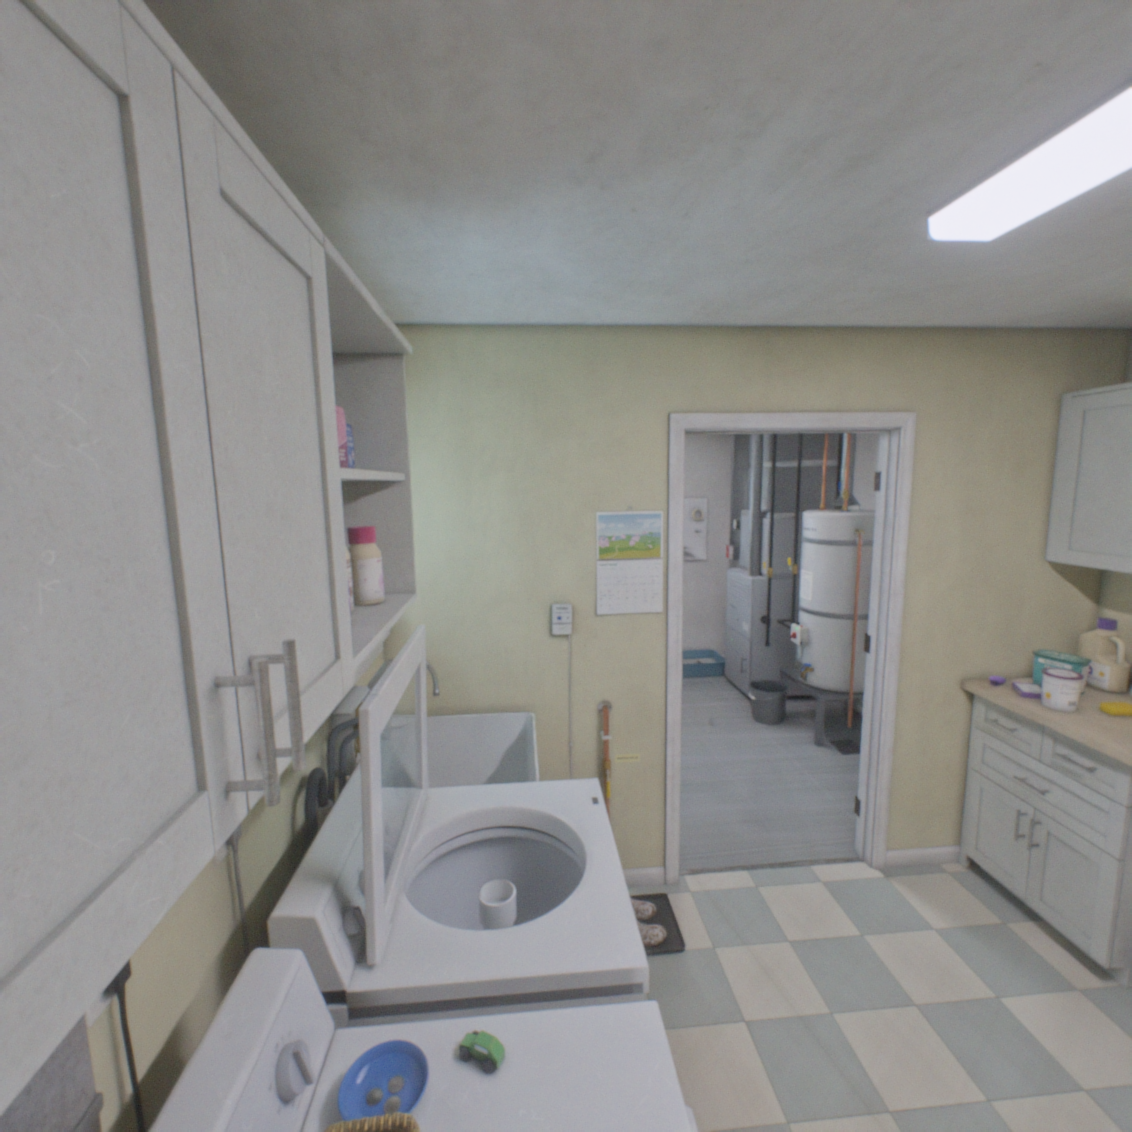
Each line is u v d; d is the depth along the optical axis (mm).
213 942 1014
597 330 2207
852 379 2318
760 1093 1681
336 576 798
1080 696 2332
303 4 719
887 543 2454
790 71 851
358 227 1341
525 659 2368
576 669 2392
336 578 798
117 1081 771
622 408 2257
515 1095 841
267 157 1051
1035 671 2445
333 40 778
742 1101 1660
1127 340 2393
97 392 362
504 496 2267
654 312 2053
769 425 2306
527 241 1434
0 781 288
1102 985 2018
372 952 1054
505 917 1352
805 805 3160
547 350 2202
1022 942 2209
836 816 3052
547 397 2227
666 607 2387
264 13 732
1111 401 2183
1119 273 1730
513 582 2318
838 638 3815
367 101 902
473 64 826
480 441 2229
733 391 2284
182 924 925
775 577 4509
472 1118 811
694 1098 1670
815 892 2494
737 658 4844
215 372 491
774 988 2027
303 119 944
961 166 1119
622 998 1063
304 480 709
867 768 2630
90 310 358
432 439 2213
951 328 2323
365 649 1010
